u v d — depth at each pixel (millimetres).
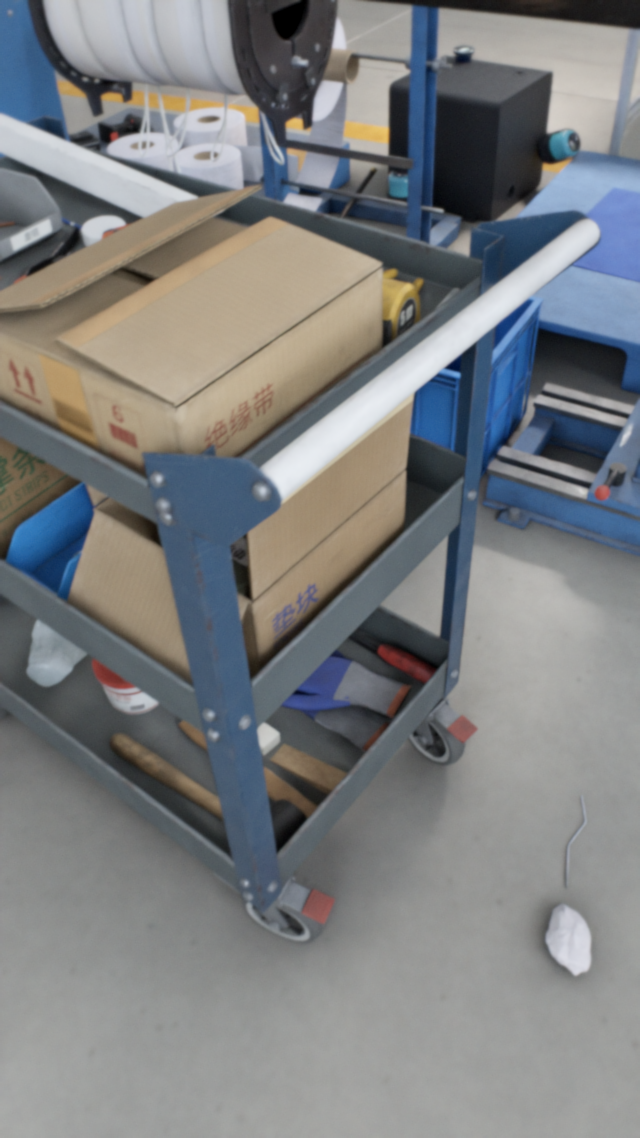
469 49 3033
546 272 803
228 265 787
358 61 2513
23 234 1080
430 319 878
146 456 678
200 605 773
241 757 943
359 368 816
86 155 1169
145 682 970
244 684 883
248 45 1627
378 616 1470
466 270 977
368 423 656
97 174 1155
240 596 891
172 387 670
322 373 799
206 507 666
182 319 730
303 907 1219
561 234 848
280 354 736
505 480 1936
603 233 2624
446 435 1910
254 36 1627
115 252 779
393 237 1013
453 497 1118
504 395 2019
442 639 1399
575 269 2475
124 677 1002
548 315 2299
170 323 725
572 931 1266
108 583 983
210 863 1212
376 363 836
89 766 1313
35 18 1777
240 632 836
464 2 1509
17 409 793
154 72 1800
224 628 811
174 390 667
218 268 783
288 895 1228
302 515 879
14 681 1473
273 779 1309
